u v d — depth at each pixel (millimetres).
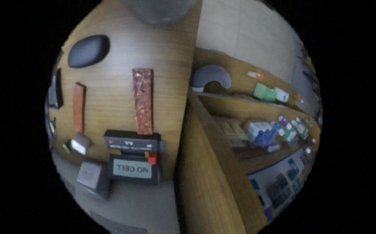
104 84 158
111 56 138
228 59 575
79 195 150
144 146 208
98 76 148
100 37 103
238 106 372
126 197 249
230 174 99
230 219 65
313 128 507
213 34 860
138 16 113
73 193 126
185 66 168
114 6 85
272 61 1050
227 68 604
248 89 698
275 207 188
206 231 96
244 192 79
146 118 194
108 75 152
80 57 102
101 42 107
